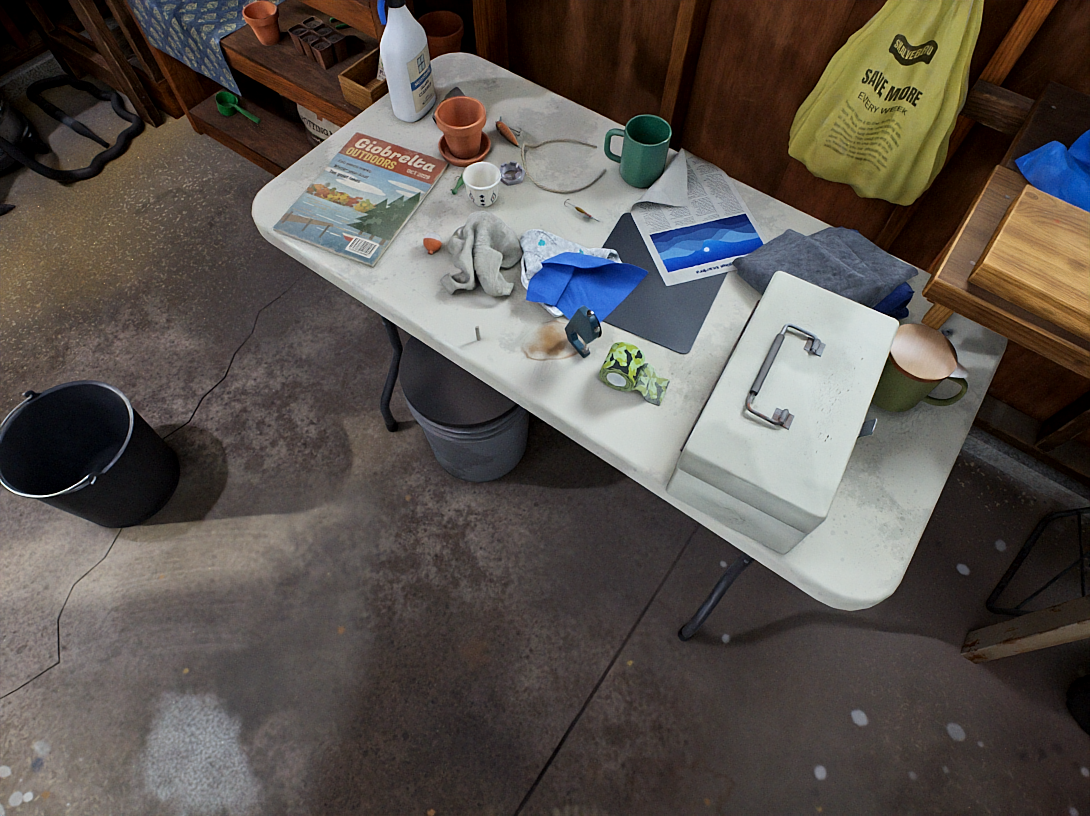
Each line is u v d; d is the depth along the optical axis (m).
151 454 1.546
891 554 0.856
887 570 0.846
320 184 1.154
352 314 1.944
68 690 1.447
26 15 2.275
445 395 1.392
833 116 1.235
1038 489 1.695
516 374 0.980
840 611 1.549
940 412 0.959
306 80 1.679
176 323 1.921
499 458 1.584
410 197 1.142
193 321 1.925
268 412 1.783
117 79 2.201
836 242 1.036
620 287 1.057
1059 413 1.623
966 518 1.665
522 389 0.968
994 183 0.962
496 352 0.998
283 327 1.919
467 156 1.186
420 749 1.400
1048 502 1.689
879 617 1.544
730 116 1.595
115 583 1.559
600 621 1.531
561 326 1.023
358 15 1.343
